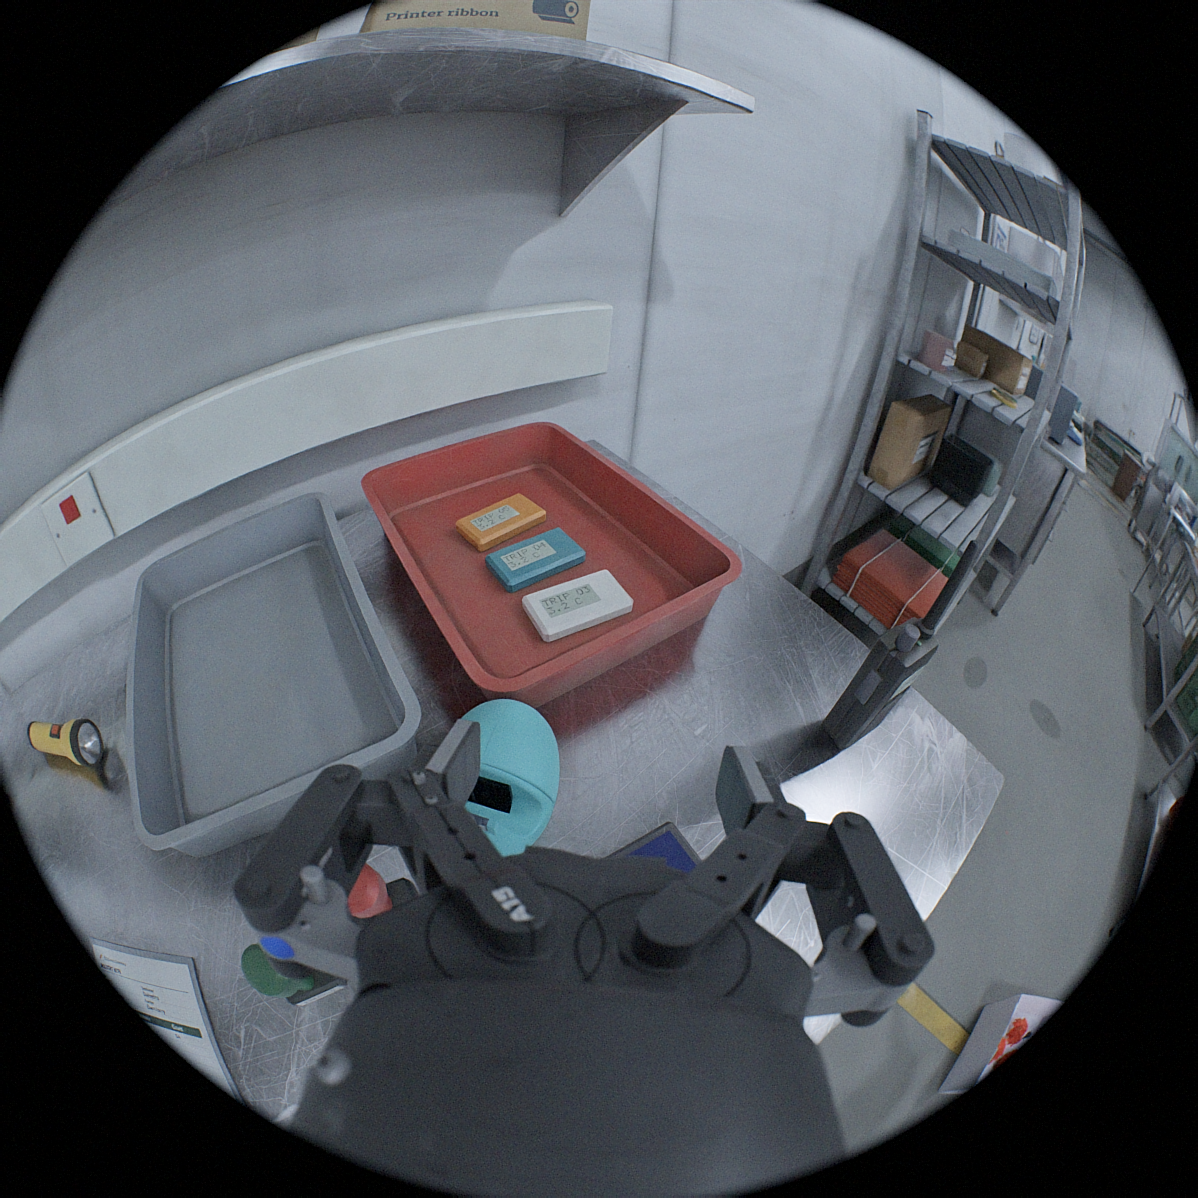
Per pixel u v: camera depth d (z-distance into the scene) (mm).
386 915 71
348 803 102
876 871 87
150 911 190
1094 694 1483
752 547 1325
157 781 253
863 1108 488
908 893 77
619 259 581
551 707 391
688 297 688
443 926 71
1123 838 862
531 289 545
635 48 332
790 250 730
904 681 305
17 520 212
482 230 456
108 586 386
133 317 258
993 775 337
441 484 583
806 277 799
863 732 351
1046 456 1421
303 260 360
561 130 403
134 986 121
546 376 588
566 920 77
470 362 516
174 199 204
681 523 485
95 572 363
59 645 345
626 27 296
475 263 481
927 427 1255
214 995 163
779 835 105
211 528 466
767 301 786
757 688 415
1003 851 1030
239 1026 151
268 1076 126
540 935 67
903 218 834
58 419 239
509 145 390
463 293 499
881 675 313
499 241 477
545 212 479
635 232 562
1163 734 1185
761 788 129
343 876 93
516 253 500
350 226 366
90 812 224
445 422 598
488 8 141
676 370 774
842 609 1837
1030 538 1627
